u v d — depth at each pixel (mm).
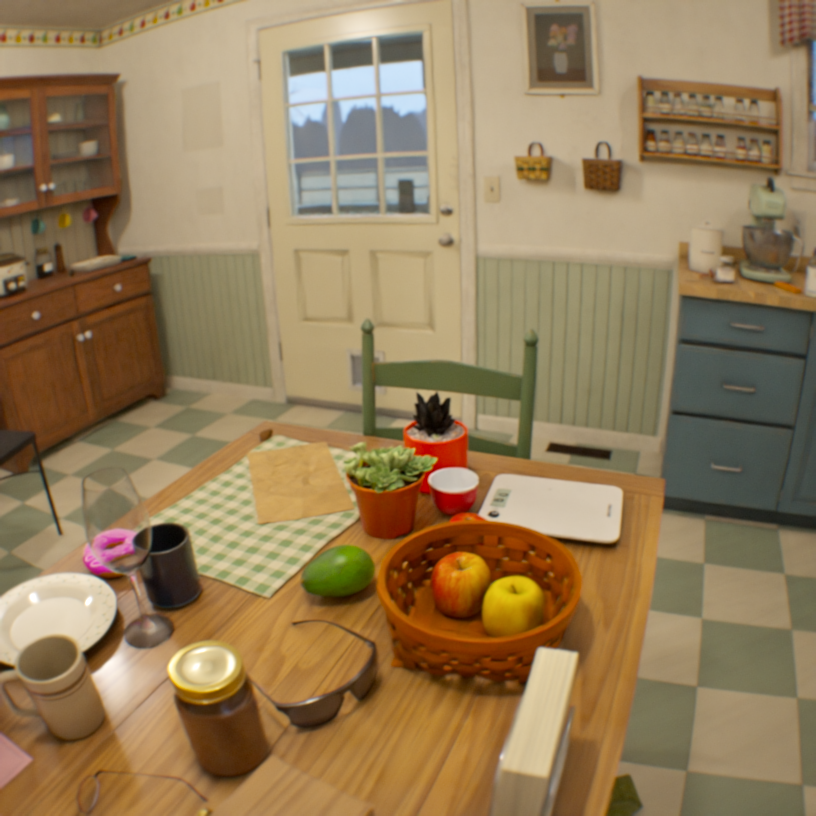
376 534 972
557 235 2676
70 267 3458
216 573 895
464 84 2572
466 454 1090
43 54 2914
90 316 3174
